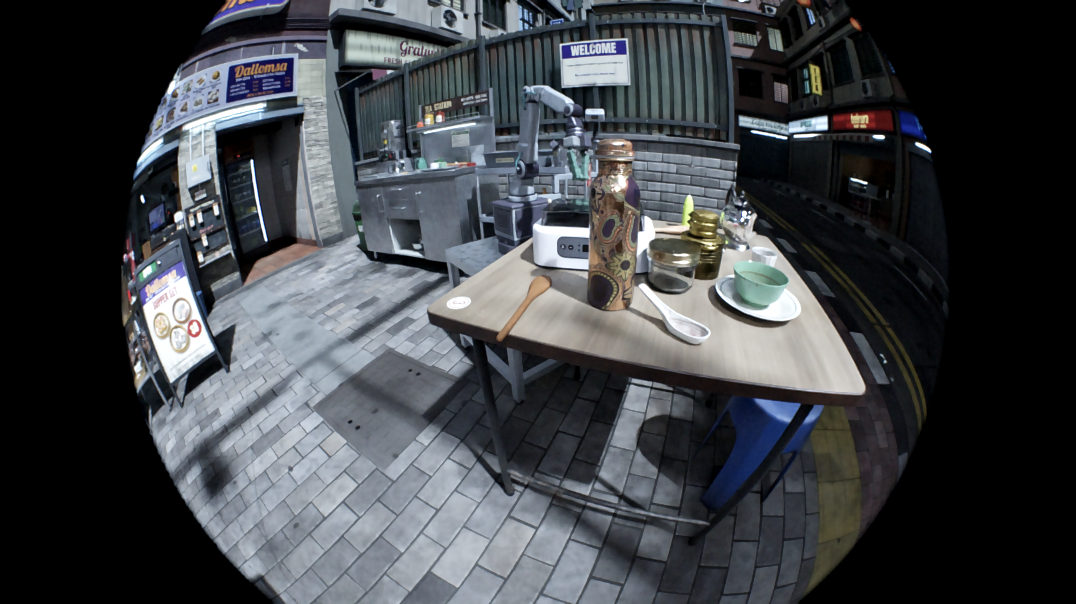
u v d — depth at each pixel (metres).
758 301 0.435
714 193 1.956
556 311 0.501
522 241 1.256
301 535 0.561
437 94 2.708
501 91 2.439
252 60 1.823
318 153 3.360
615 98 2.099
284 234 4.483
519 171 1.154
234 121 2.015
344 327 1.842
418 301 2.167
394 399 1.271
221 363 1.218
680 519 0.576
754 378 0.312
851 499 0.438
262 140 3.658
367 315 1.989
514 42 2.200
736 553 0.520
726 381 0.322
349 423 1.108
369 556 0.580
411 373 1.450
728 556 0.521
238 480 0.643
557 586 0.552
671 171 2.042
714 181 1.922
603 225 0.439
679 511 0.731
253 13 1.374
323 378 1.358
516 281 0.613
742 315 0.447
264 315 1.976
